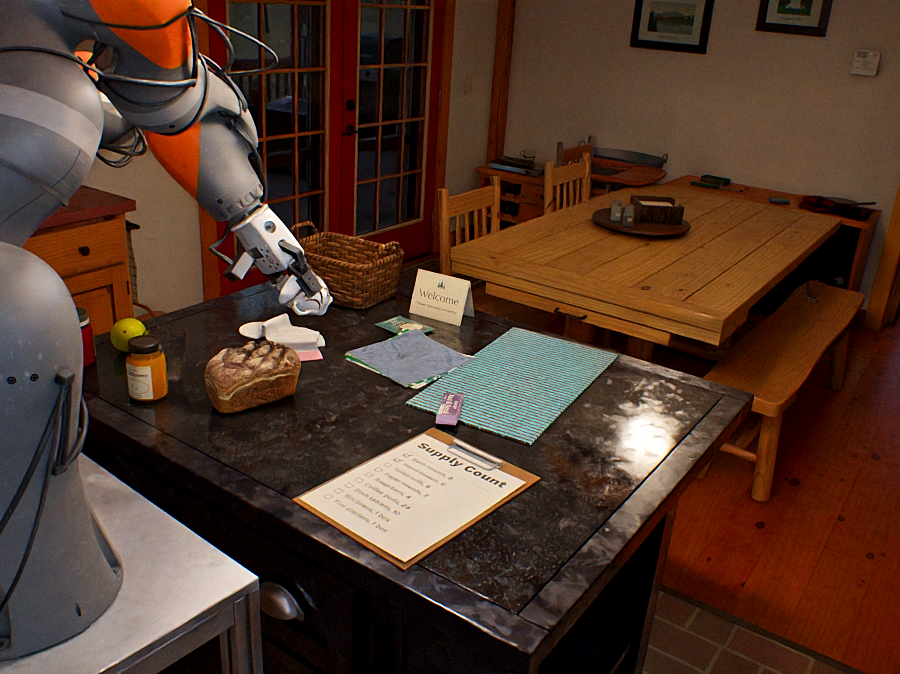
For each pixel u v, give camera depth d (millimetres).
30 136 834
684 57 4925
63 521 912
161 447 1329
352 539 1139
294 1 4016
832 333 3359
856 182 4570
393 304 2004
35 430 833
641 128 5210
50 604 900
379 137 4832
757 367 2983
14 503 811
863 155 4509
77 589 926
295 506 1203
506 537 1166
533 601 1044
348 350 1734
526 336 1857
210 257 3994
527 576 1089
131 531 1108
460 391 1579
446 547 1136
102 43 1003
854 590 2539
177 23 954
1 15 870
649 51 5037
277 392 1489
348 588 1147
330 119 4444
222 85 1222
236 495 1220
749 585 2537
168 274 3836
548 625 1004
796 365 3023
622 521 1219
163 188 3683
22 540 874
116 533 1102
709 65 4854
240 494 1222
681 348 4197
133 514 1144
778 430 2903
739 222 3753
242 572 1047
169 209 3741
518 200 5459
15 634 881
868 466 3266
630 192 4202
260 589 1272
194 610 977
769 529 2824
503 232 3325
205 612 981
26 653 887
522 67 5569
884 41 4287
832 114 4541
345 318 1900
